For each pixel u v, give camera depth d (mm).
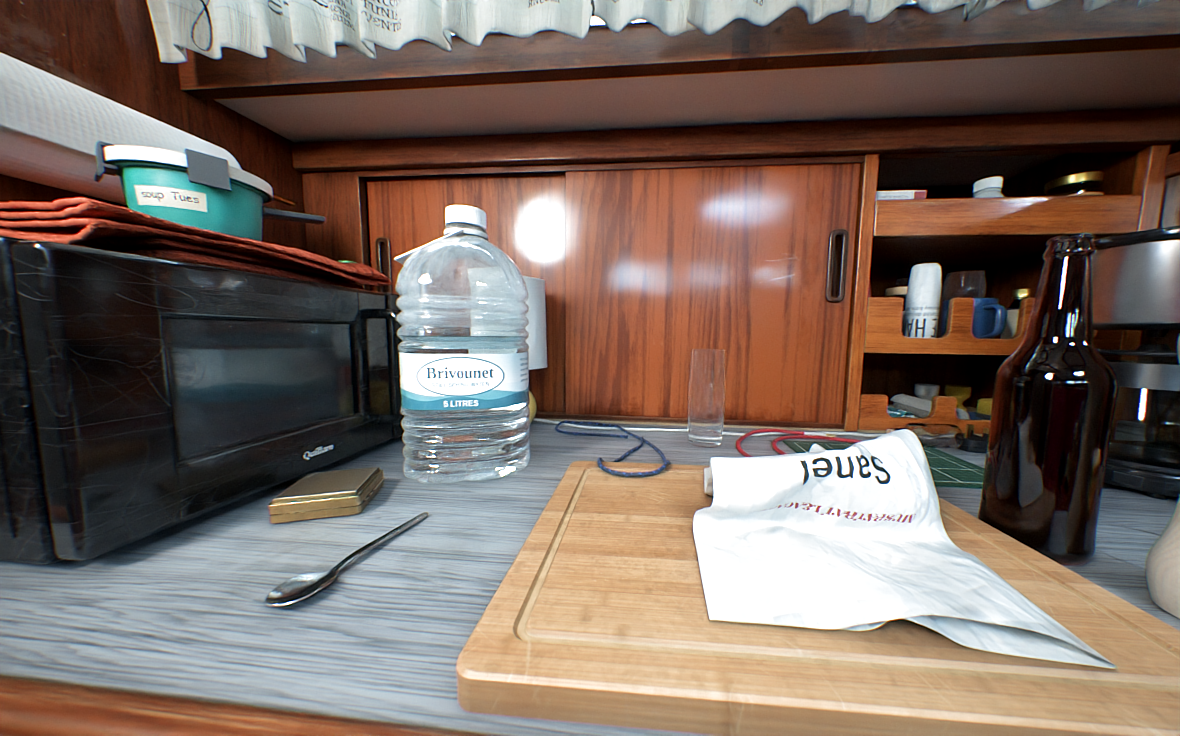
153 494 301
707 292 721
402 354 431
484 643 192
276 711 173
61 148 390
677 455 562
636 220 721
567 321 753
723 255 711
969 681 175
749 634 200
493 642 193
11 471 262
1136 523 372
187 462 324
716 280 717
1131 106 604
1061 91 570
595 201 725
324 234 782
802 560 250
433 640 220
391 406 581
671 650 192
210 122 615
